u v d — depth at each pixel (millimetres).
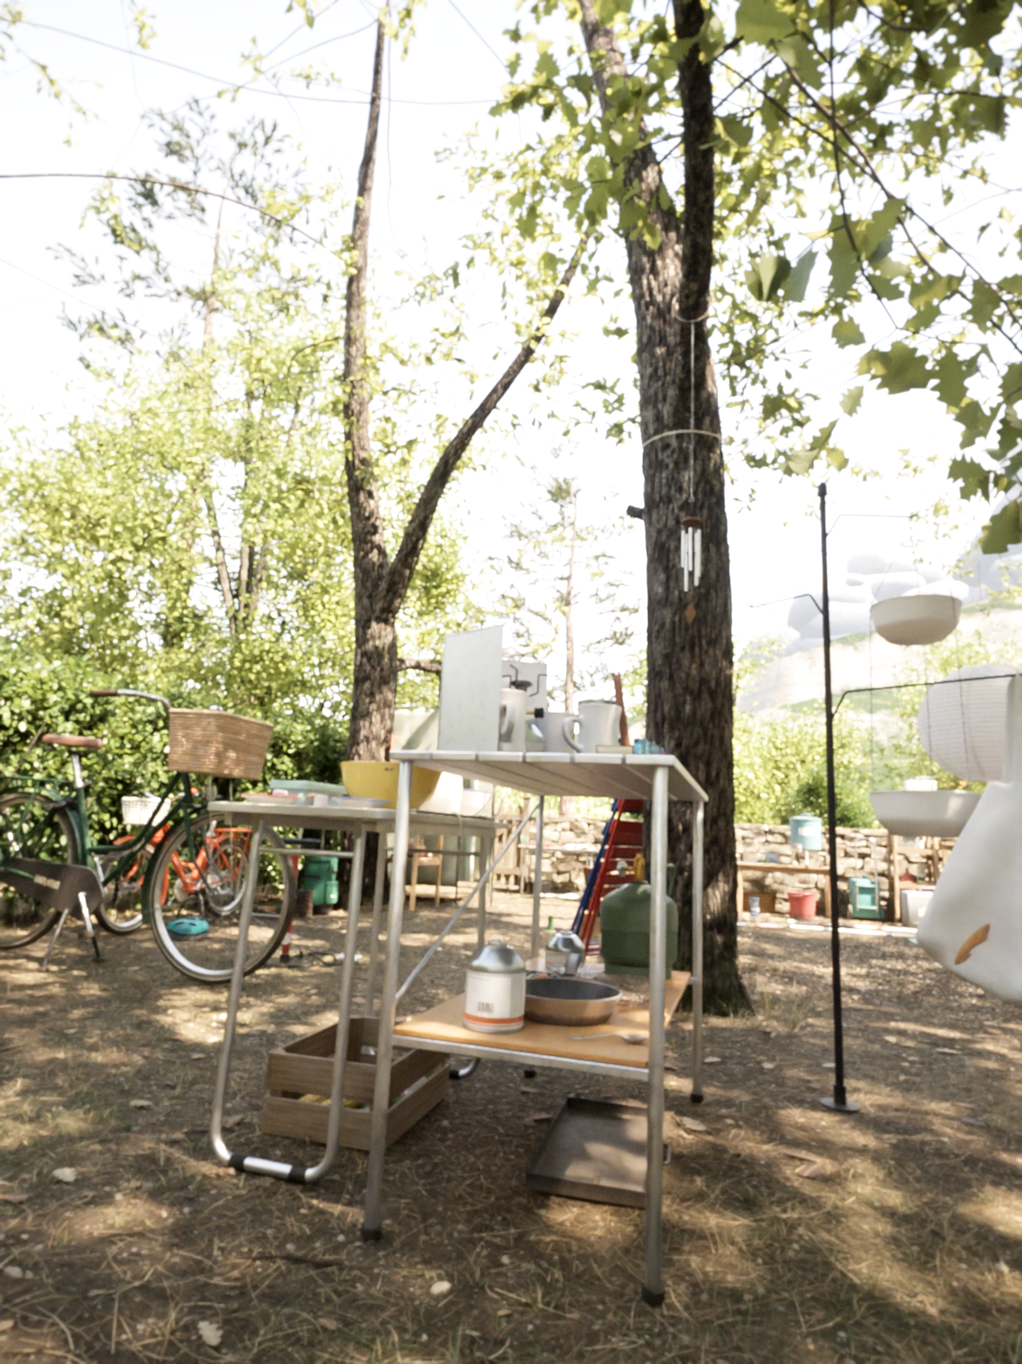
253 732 3333
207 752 3127
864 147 5071
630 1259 1226
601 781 1637
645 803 3407
